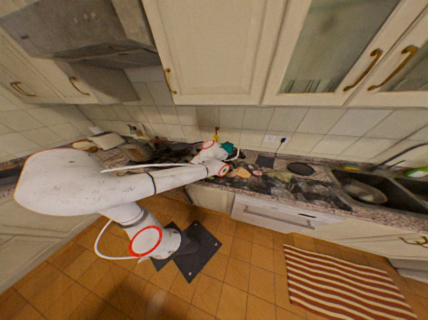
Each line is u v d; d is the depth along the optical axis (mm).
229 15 315
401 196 659
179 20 349
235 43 353
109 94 763
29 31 402
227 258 1006
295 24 295
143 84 845
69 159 221
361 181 848
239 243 1101
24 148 1049
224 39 353
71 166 200
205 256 1014
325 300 792
